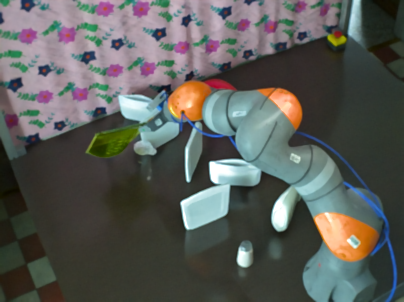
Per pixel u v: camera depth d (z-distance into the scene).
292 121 1.569
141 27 2.361
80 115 2.529
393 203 2.219
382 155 2.384
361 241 1.637
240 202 2.248
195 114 1.879
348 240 1.631
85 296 1.992
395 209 2.199
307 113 2.557
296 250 2.096
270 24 2.702
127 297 1.988
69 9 2.123
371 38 4.198
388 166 2.344
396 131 2.473
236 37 2.655
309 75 2.725
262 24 2.683
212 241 2.134
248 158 1.578
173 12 2.382
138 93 2.604
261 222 2.183
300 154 1.599
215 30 2.565
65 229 2.183
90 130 2.524
